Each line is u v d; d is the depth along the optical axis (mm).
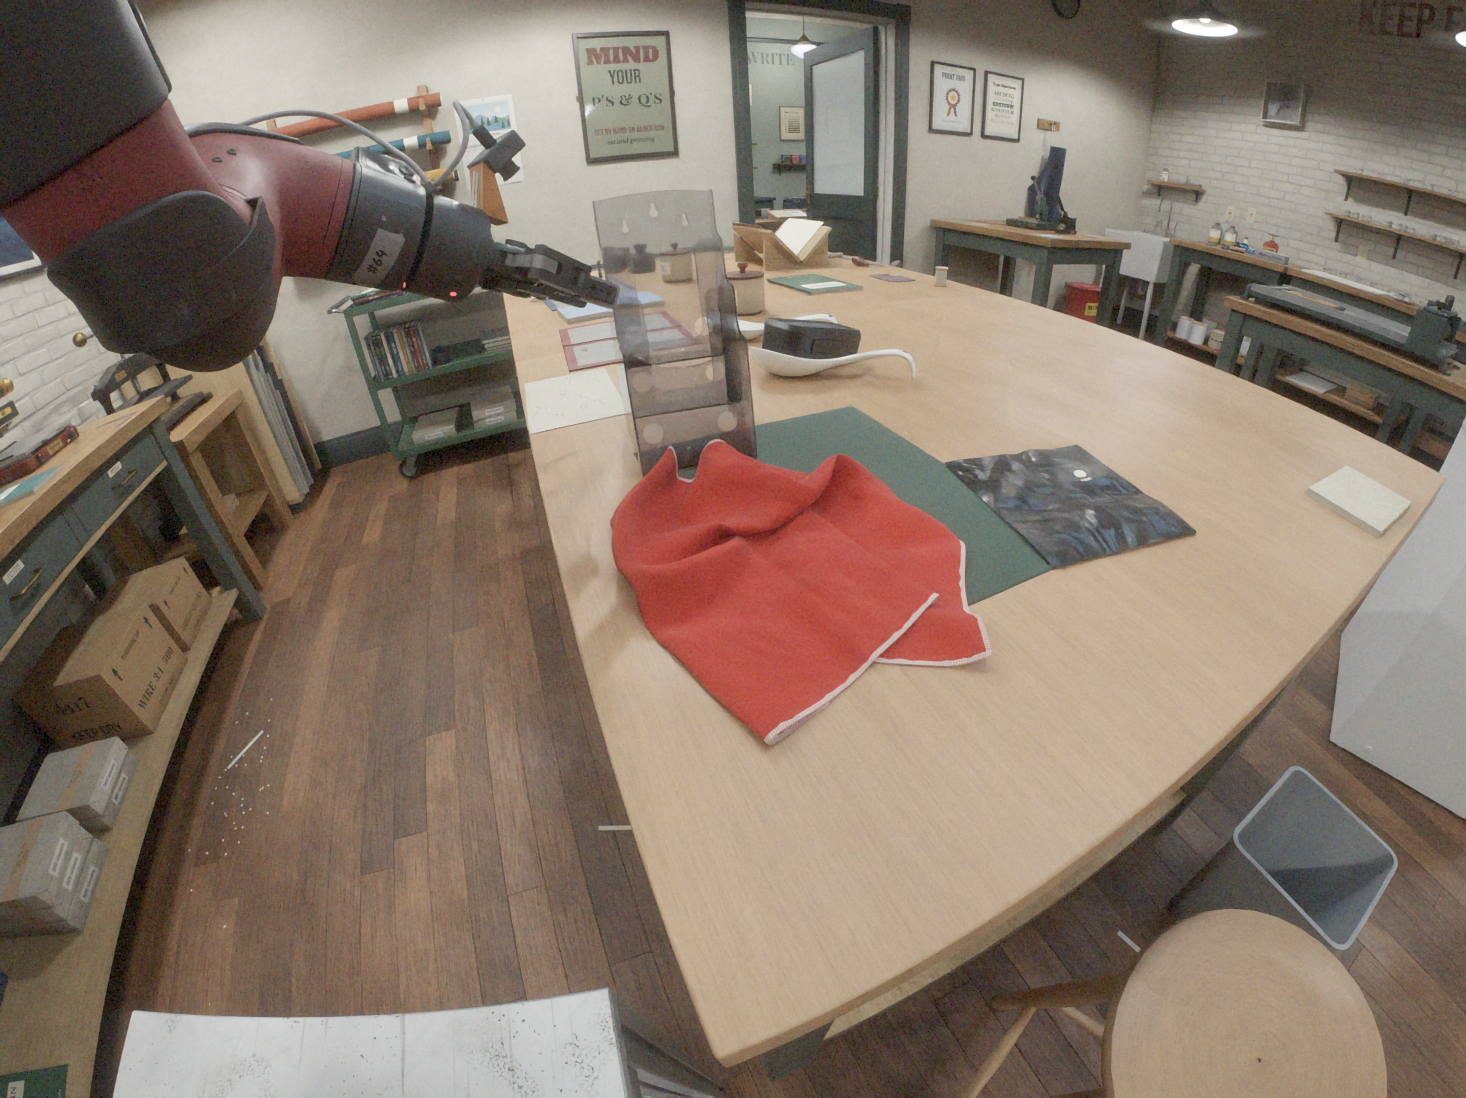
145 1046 181
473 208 357
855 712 298
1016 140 3239
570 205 2577
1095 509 428
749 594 381
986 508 455
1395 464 501
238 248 183
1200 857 927
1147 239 3550
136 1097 155
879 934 202
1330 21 1982
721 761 277
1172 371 754
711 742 287
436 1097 200
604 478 530
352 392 2605
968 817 241
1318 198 2625
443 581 1862
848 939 201
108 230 128
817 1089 701
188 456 1512
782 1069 606
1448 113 1616
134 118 114
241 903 906
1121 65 3168
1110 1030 316
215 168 196
